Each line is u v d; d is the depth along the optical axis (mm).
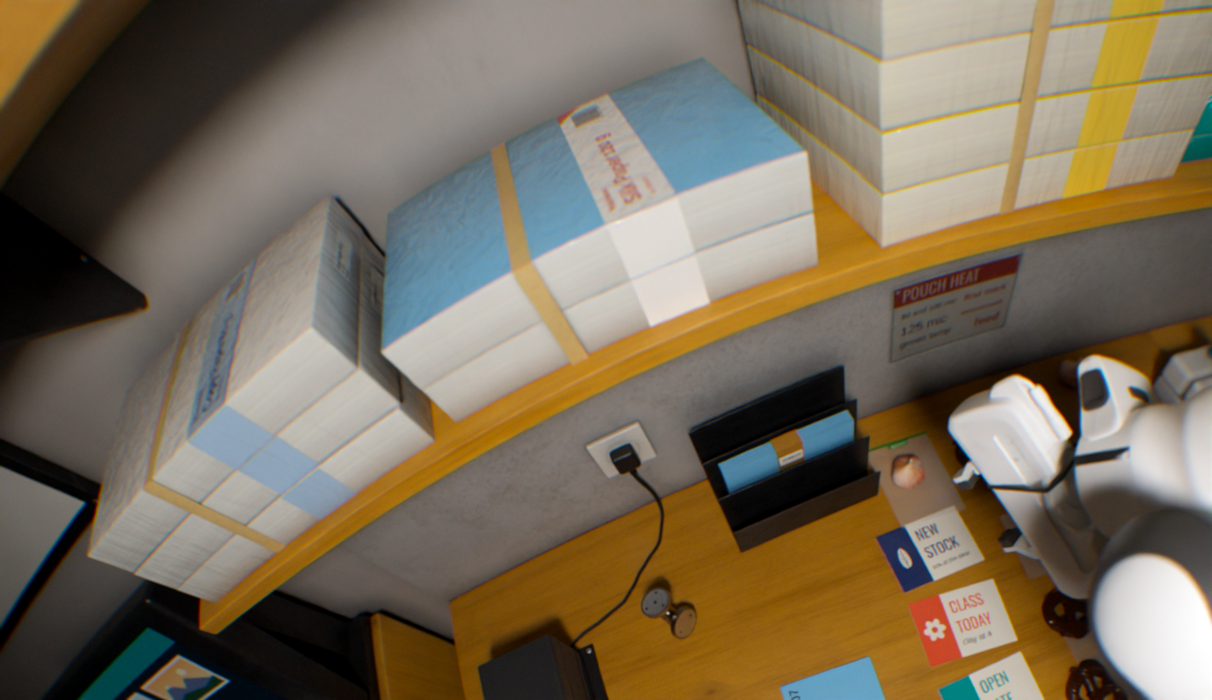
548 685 769
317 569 786
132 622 513
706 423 715
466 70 270
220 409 275
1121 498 289
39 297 216
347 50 224
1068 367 737
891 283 582
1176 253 555
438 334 302
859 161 272
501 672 794
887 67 192
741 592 850
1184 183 261
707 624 855
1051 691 704
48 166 186
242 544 391
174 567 372
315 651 832
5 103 79
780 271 326
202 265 320
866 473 817
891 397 811
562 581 938
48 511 420
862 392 784
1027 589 735
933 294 609
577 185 284
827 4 185
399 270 317
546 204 287
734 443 772
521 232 285
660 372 647
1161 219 495
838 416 701
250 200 293
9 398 306
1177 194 263
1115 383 285
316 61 222
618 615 898
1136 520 230
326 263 287
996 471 393
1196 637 195
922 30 171
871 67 197
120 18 118
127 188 232
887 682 769
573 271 290
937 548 779
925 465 806
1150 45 169
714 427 725
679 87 287
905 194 275
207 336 315
